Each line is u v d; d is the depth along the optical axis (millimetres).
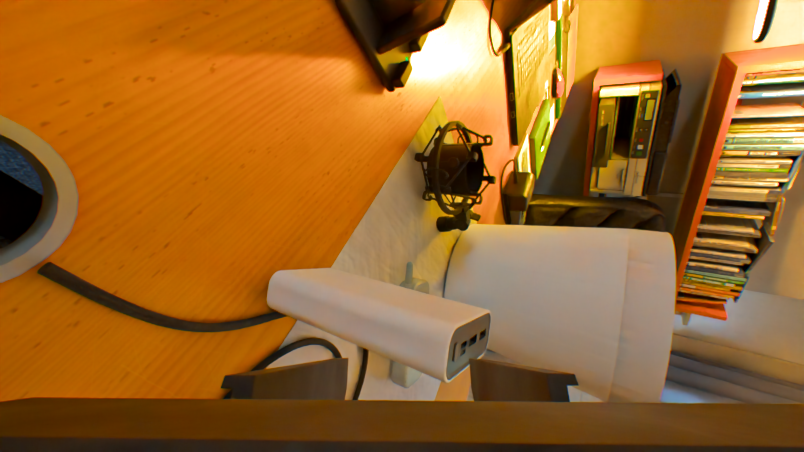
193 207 193
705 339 2118
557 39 1059
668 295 361
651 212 1317
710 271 1399
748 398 1938
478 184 421
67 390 155
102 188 157
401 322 178
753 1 1120
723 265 1375
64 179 145
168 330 189
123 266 168
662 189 1551
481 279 483
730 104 1087
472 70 522
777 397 1895
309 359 288
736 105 1178
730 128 1151
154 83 170
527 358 462
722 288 1410
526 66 736
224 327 212
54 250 145
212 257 206
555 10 933
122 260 167
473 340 200
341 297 206
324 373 86
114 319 167
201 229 198
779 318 1835
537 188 1872
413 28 269
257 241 232
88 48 148
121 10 156
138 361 178
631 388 379
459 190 392
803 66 965
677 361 2174
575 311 403
